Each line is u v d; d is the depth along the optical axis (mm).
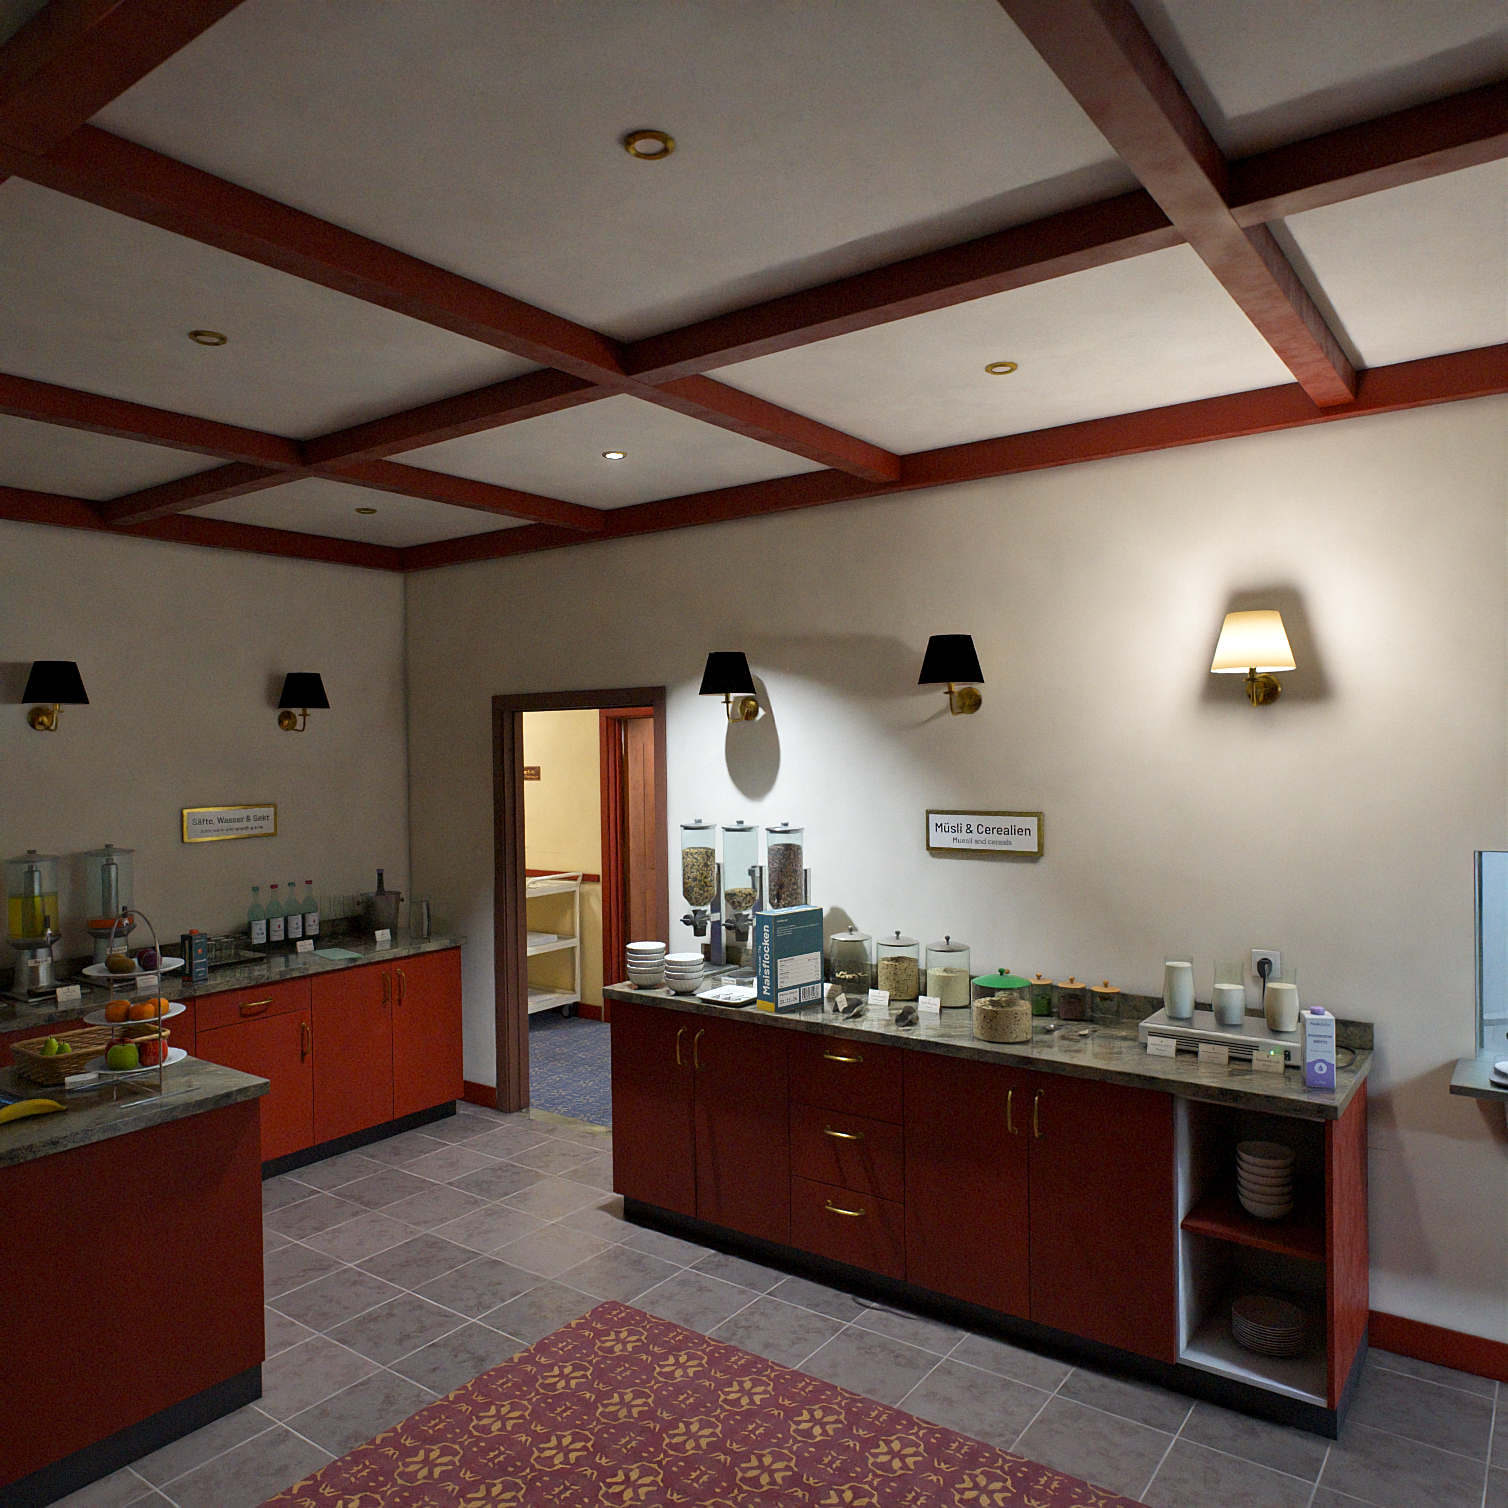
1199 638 3628
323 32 1670
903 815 4280
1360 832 3364
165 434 3495
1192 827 3651
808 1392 3169
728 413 3335
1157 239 2206
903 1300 3669
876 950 4361
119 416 3385
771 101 1866
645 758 7588
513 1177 4786
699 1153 4093
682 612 4910
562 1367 3315
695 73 1785
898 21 1664
